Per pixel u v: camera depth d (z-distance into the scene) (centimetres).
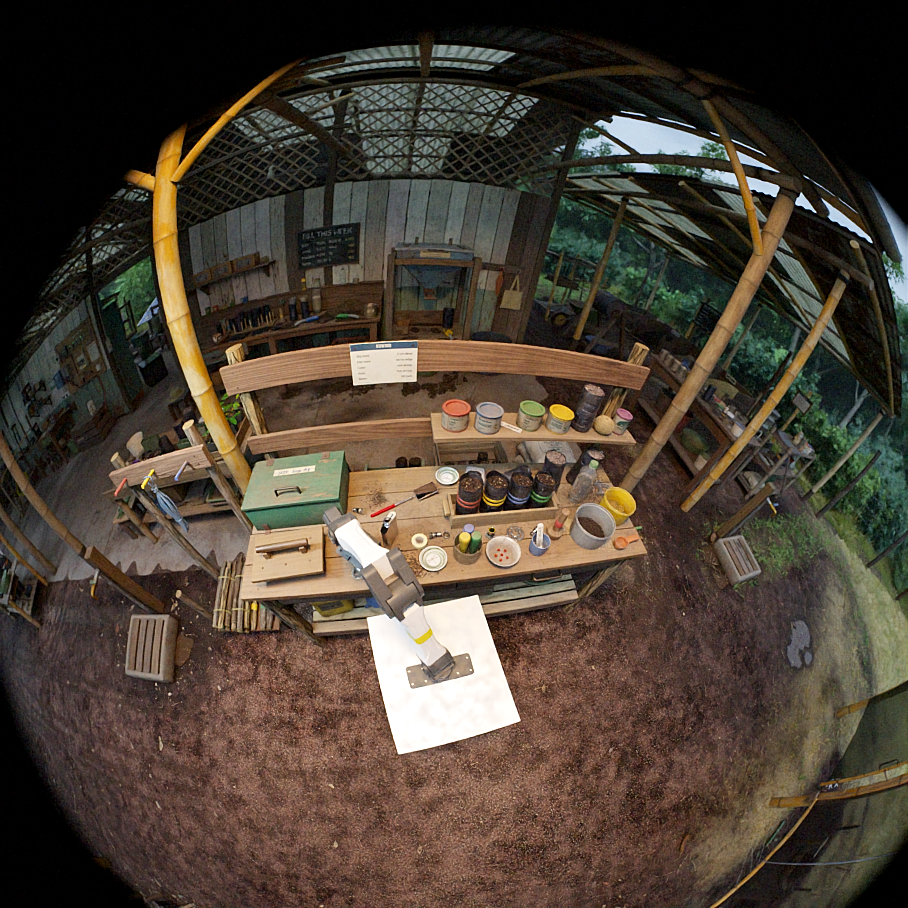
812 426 396.8
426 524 116.0
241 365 68.2
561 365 100.5
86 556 65.4
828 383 1416.8
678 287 1944.8
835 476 371.1
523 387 331.3
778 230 47.6
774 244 54.9
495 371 98.4
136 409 227.3
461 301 283.5
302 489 96.9
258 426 91.1
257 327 211.2
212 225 108.3
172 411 212.8
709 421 242.3
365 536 66.3
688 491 282.4
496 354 92.7
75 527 121.8
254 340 206.9
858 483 313.3
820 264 87.1
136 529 142.0
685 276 1876.7
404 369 89.8
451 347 87.3
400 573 60.8
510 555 114.4
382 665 85.9
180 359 62.0
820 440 393.0
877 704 101.5
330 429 101.2
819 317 91.9
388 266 187.8
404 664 87.4
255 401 84.3
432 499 122.9
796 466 440.8
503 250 246.2
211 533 170.9
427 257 193.8
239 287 188.9
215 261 147.0
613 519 120.8
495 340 334.6
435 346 85.7
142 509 162.4
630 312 618.0
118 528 145.1
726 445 227.3
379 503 117.4
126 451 188.3
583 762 139.9
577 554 120.3
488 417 100.8
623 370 105.6
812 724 155.4
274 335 212.4
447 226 211.9
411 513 117.5
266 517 96.0
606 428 116.4
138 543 146.9
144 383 262.9
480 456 206.2
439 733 77.9
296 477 99.2
